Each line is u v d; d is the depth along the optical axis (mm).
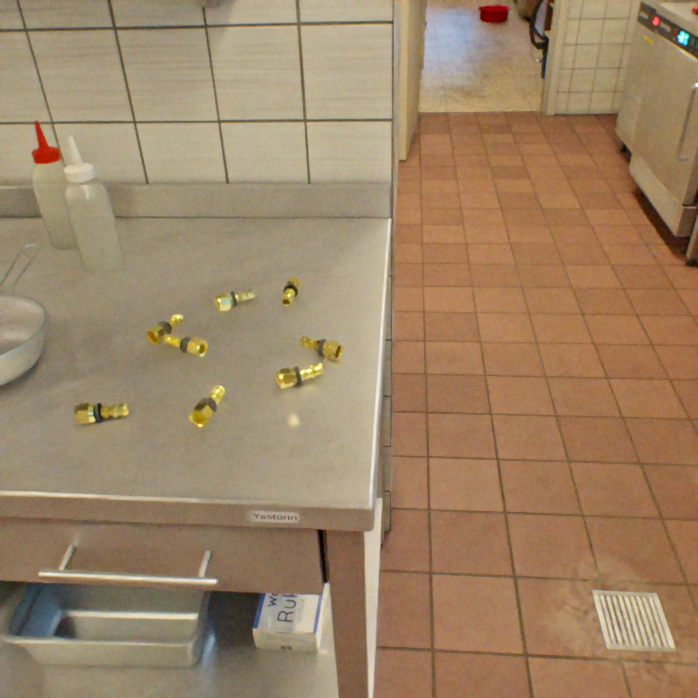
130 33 1090
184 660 1219
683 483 1846
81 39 1101
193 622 1322
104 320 964
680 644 1465
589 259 2920
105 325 953
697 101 2630
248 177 1215
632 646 1465
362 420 769
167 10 1065
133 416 788
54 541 774
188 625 1317
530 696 1385
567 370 2278
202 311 976
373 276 1045
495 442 2004
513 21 7591
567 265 2882
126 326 949
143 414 790
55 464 726
